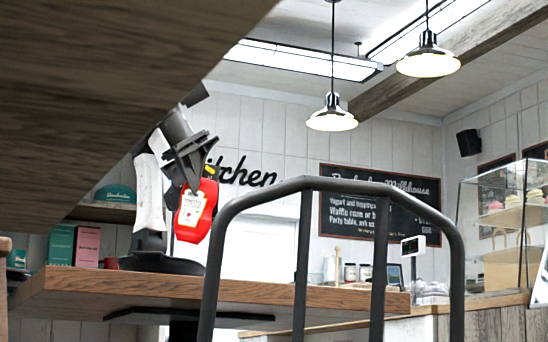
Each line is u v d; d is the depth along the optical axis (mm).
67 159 578
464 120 7687
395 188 1198
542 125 6694
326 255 7279
